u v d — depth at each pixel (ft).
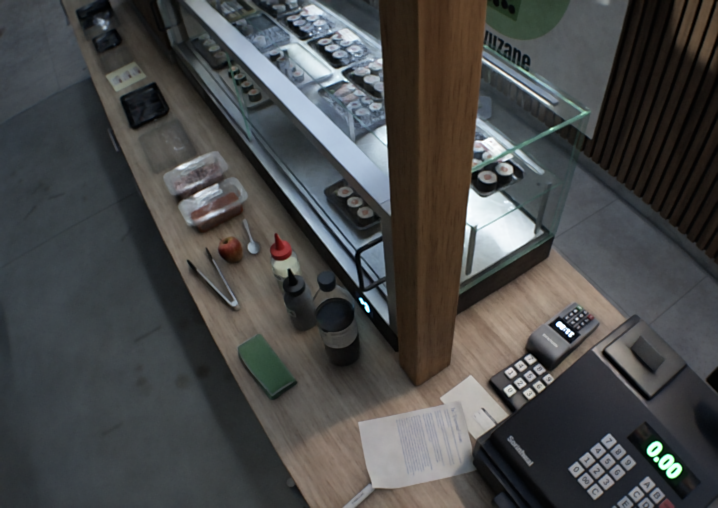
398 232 2.512
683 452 2.630
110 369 7.167
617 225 8.344
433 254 2.540
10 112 11.346
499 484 2.988
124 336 7.479
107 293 7.945
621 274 7.787
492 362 3.720
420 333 3.066
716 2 5.398
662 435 2.702
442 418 3.497
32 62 12.791
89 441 6.538
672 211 7.815
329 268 4.245
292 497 6.117
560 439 2.863
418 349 3.206
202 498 6.115
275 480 6.241
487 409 3.518
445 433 3.437
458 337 3.846
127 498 6.100
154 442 6.536
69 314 7.740
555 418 2.918
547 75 8.584
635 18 6.518
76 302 7.869
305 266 4.266
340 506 3.188
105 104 5.817
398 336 3.390
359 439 3.437
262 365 3.692
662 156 7.395
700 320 7.264
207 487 6.195
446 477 3.269
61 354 7.326
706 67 6.025
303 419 3.529
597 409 2.868
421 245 2.424
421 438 3.424
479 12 1.637
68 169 9.784
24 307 7.853
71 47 12.983
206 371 7.119
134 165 5.107
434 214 2.312
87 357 7.288
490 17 8.981
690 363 6.882
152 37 6.712
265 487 6.192
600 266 7.886
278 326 3.954
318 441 3.437
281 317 3.998
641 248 8.059
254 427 6.641
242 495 6.137
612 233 8.250
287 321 3.976
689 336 7.124
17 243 8.696
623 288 7.641
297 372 3.731
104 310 7.760
